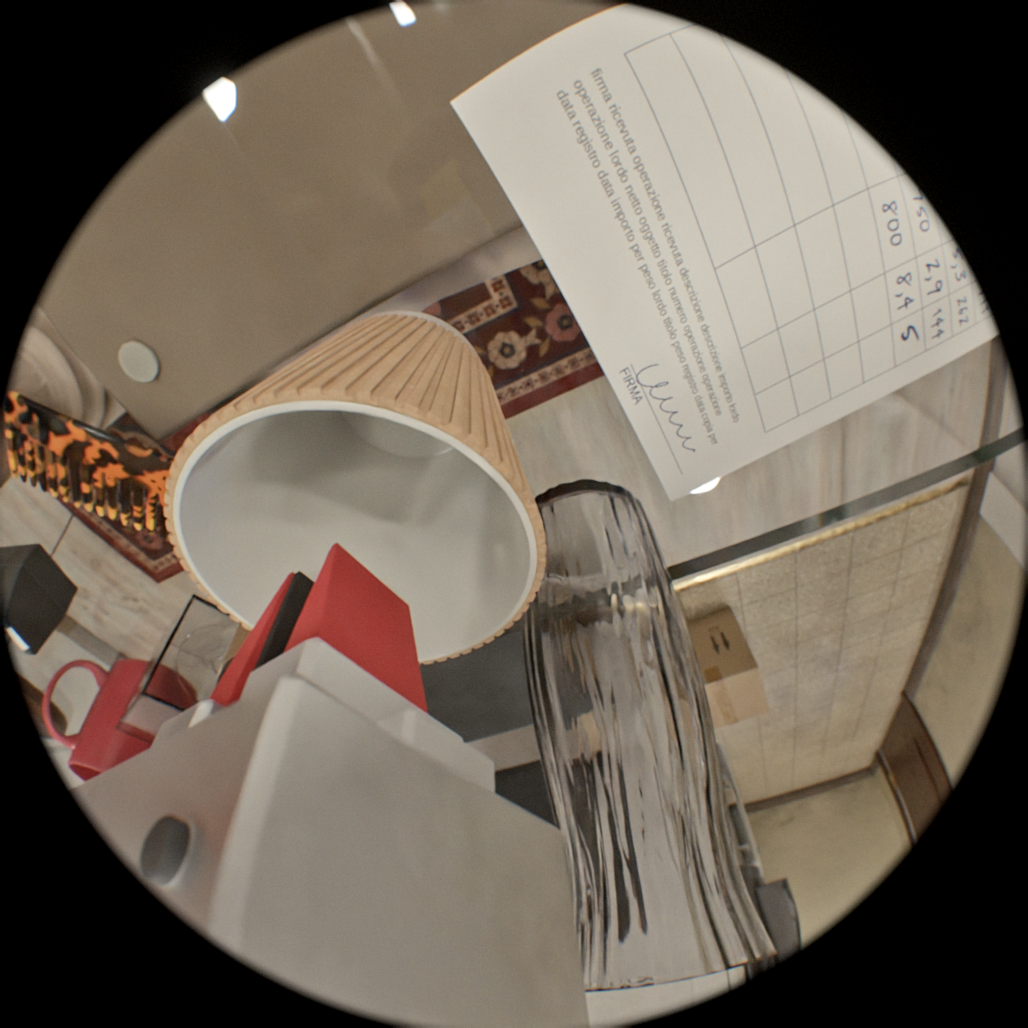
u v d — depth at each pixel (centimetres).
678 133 14.5
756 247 17.1
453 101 13.6
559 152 14.8
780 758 268.1
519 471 11.7
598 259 17.3
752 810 327.4
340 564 9.4
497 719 100.4
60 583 26.7
